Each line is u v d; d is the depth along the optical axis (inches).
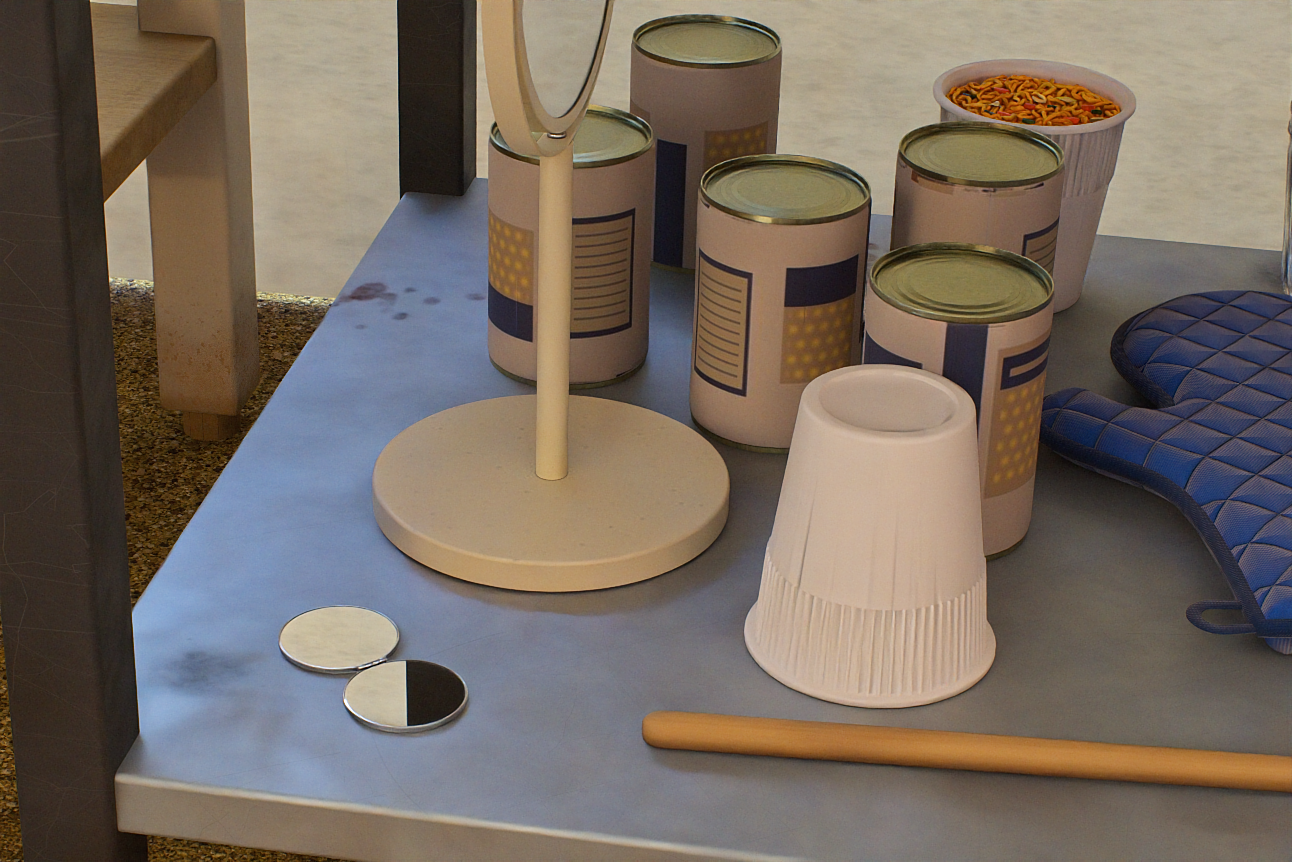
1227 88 59.80
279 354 62.81
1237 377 46.44
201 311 57.29
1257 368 46.78
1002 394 41.29
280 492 44.07
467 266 52.35
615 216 46.38
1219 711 39.03
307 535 42.83
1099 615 41.34
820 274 44.32
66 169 32.64
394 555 42.35
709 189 45.13
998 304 41.24
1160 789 37.24
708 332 45.41
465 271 52.13
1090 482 45.17
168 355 57.92
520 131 38.35
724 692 39.11
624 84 62.16
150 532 55.41
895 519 37.92
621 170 46.04
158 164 55.89
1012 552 42.99
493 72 37.26
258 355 59.43
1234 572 41.27
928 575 38.34
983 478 41.89
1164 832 36.34
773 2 60.58
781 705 38.85
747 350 44.97
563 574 41.27
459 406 45.77
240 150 56.50
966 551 38.71
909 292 41.56
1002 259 42.87
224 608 40.79
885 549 38.07
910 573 38.24
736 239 44.20
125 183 65.10
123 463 58.02
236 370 57.90
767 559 39.66
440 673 39.17
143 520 55.84
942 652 38.97
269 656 39.62
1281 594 40.13
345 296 50.95
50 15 31.68
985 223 45.73
